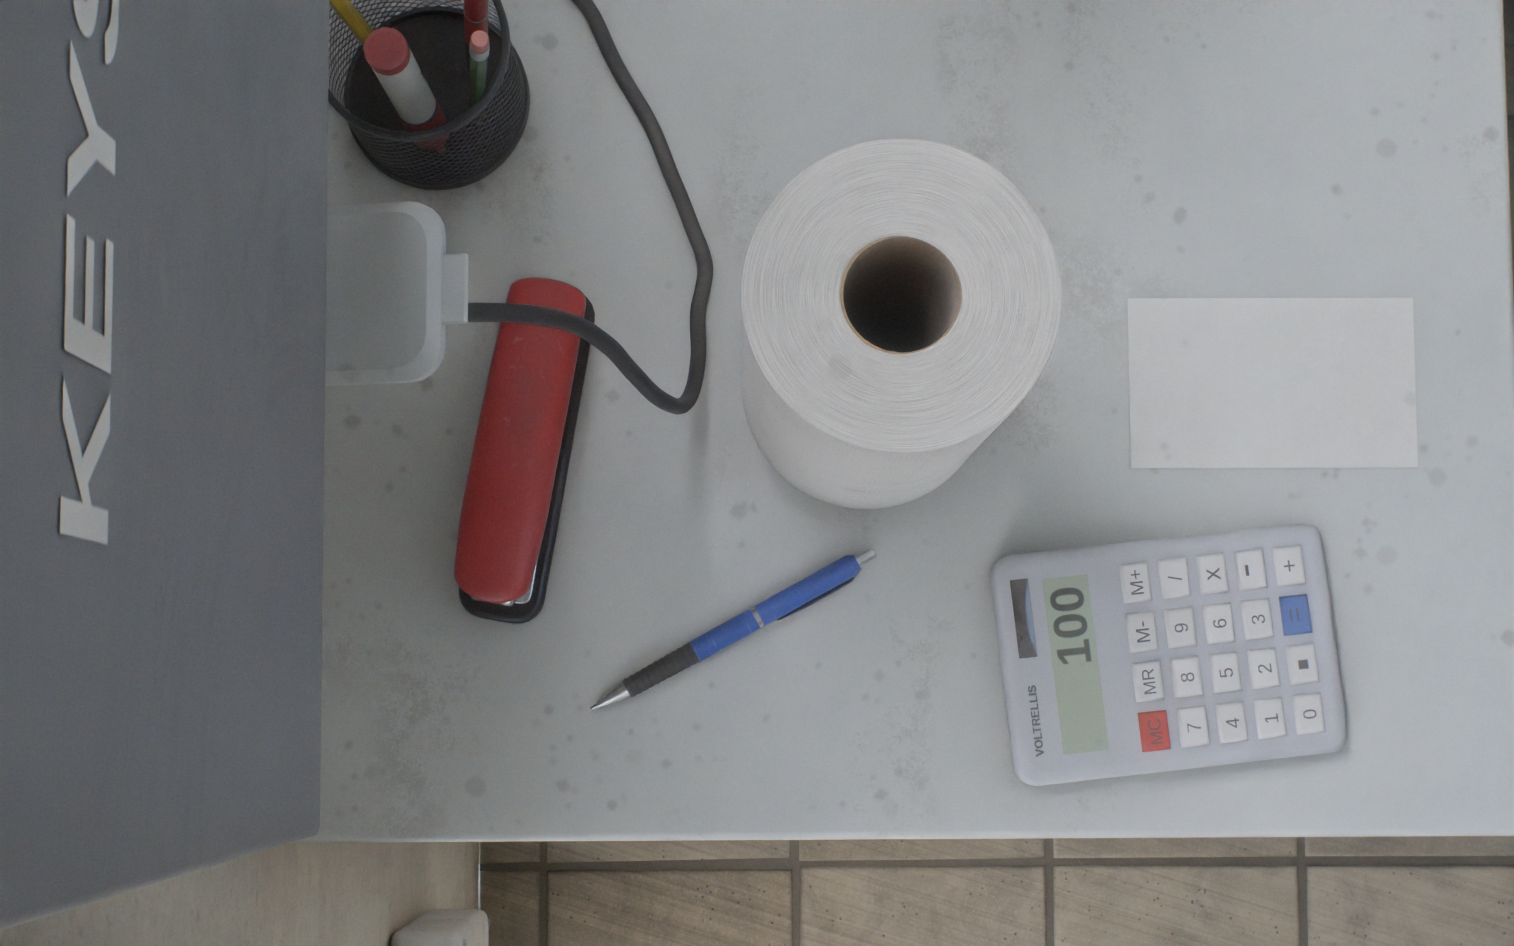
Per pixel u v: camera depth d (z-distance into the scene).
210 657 0.548
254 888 1.030
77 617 0.438
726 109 1.055
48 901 0.418
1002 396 0.811
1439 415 1.043
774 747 1.028
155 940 0.856
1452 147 1.054
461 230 1.050
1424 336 1.046
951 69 1.057
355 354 0.801
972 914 1.911
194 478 0.532
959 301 0.815
